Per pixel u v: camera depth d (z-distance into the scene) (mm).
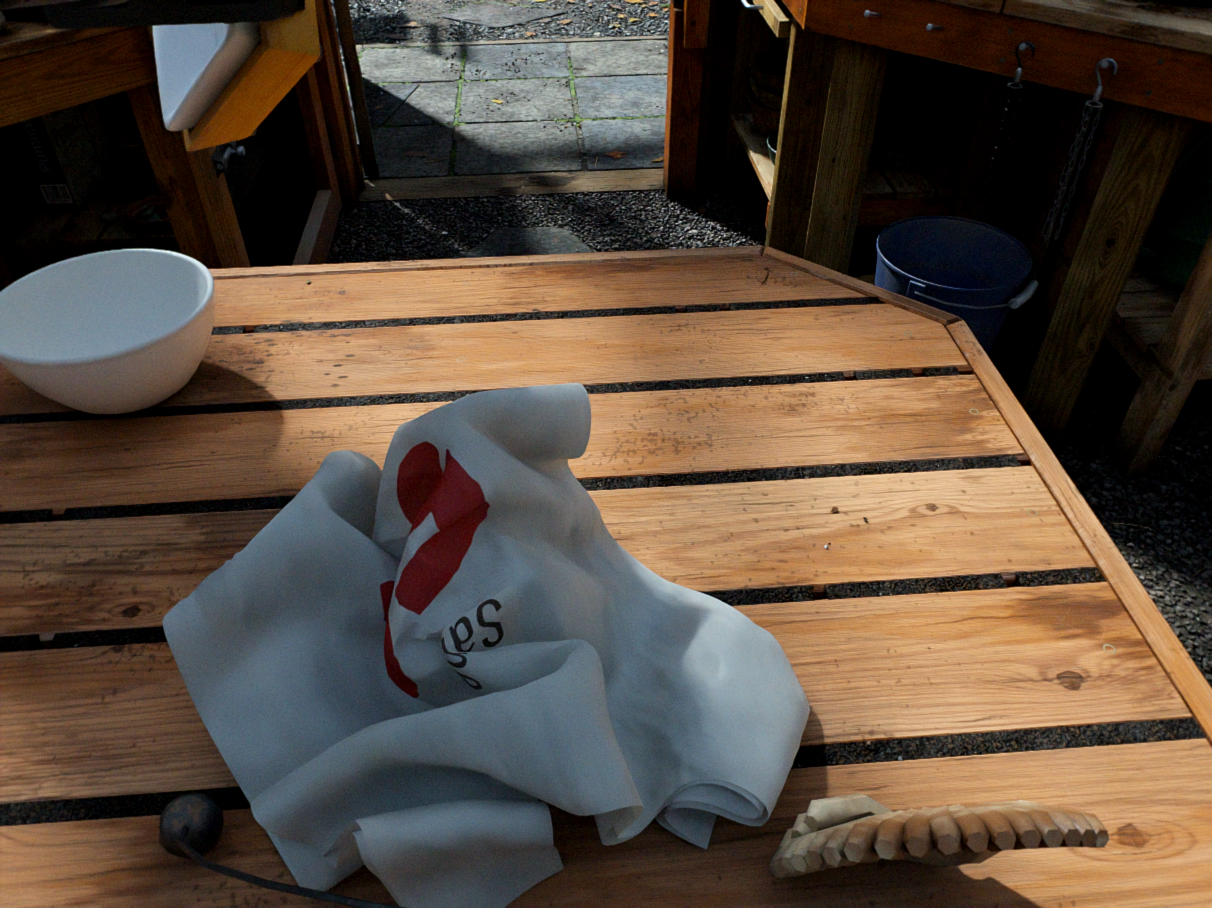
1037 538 528
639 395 630
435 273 754
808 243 1936
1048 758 424
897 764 422
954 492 557
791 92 1929
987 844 311
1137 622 484
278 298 727
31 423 612
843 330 688
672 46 2382
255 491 561
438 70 3442
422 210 2609
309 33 470
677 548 524
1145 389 1677
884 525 536
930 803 408
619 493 558
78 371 552
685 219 2557
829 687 453
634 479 568
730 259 768
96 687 456
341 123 2475
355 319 704
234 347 676
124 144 2243
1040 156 2113
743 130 2415
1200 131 1897
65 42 1401
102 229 2049
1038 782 415
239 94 484
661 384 640
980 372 648
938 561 515
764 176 2206
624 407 620
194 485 565
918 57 2445
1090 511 543
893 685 454
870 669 461
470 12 3981
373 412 618
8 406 626
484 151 2888
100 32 1431
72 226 2059
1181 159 1677
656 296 725
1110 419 1890
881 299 722
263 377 648
